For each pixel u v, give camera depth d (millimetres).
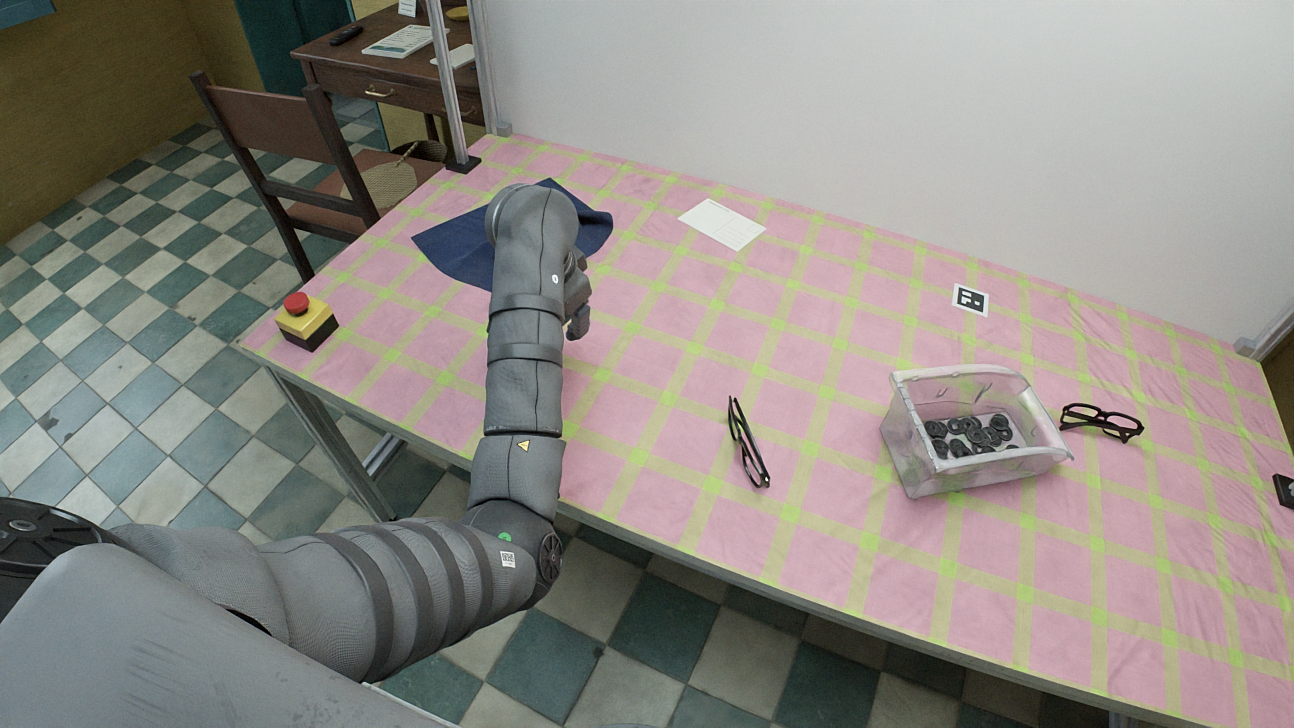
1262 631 616
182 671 90
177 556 205
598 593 1348
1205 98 765
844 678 1221
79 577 99
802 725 1152
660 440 826
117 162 2591
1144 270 994
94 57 2299
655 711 1170
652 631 1291
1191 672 590
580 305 734
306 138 1232
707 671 1232
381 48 1650
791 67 1038
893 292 1055
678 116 1202
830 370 923
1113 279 1035
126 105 2533
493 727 1129
